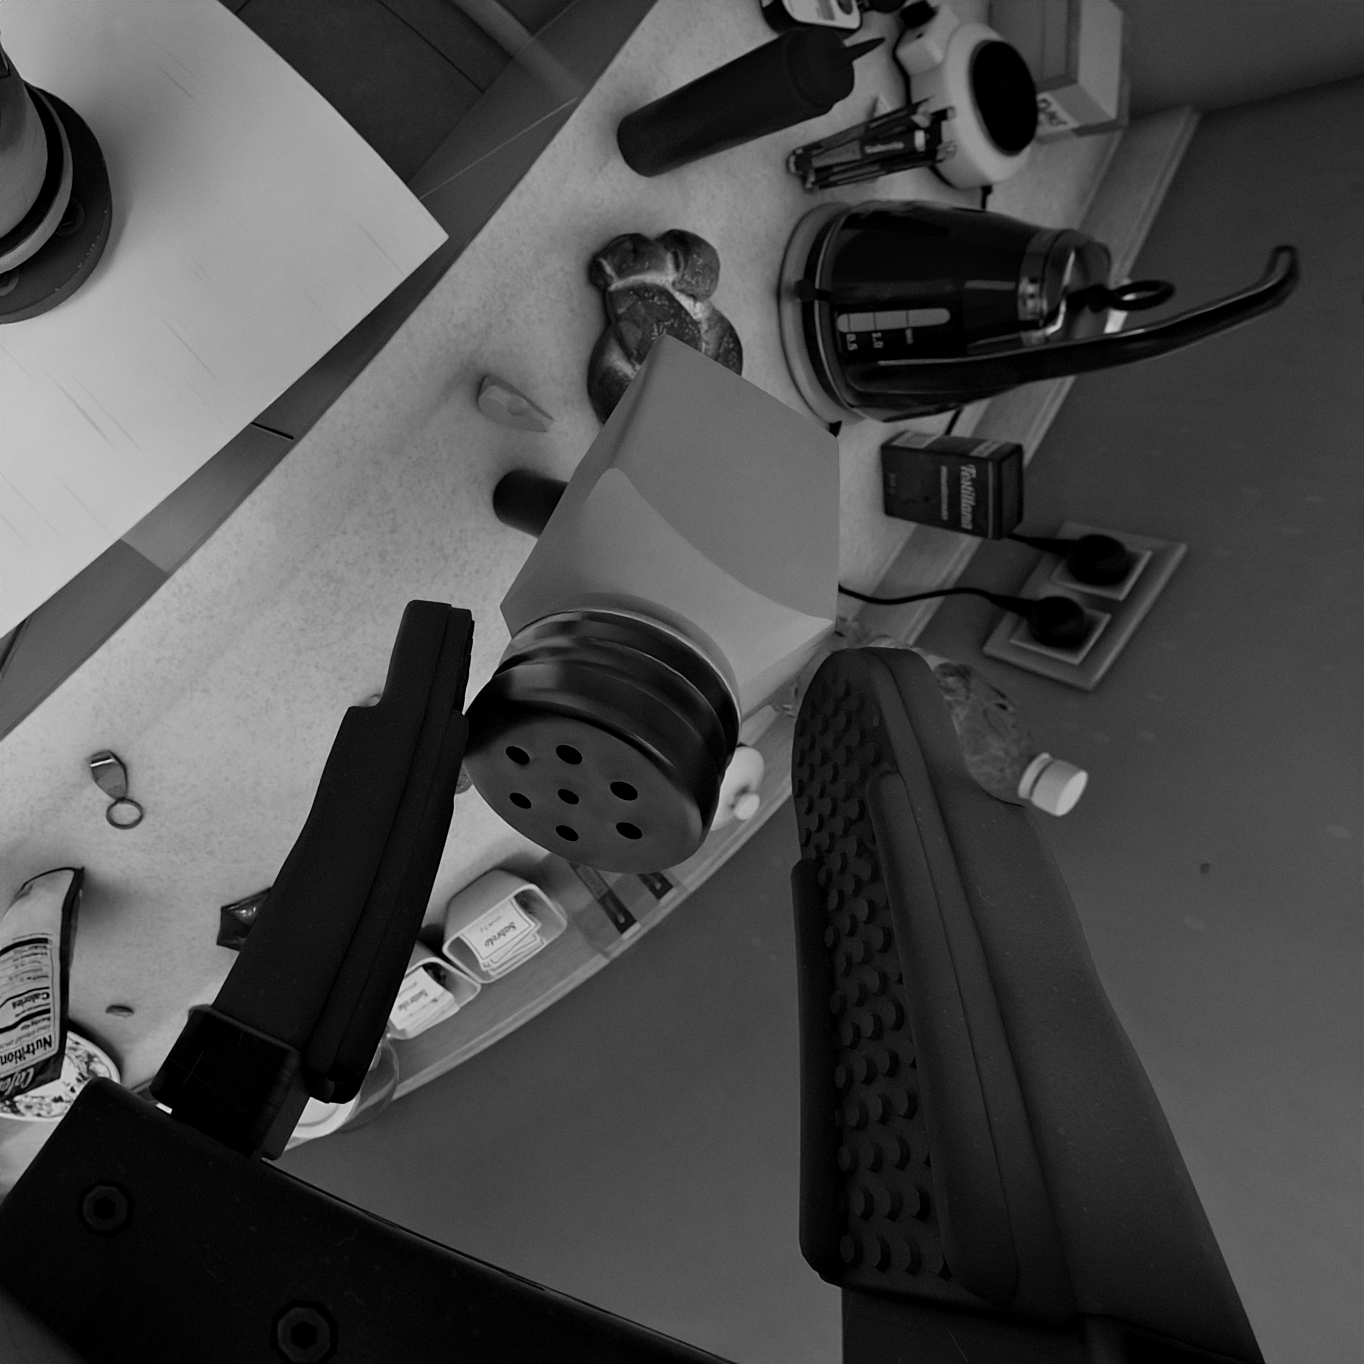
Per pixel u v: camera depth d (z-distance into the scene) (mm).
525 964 452
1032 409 234
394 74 1089
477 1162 332
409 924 52
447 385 402
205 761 479
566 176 357
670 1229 182
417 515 421
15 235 308
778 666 55
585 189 356
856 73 269
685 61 314
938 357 200
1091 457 182
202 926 510
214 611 457
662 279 317
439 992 416
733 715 53
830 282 279
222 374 401
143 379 410
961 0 213
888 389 239
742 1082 219
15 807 513
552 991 407
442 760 66
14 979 409
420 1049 468
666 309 305
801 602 54
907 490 300
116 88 378
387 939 51
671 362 88
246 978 53
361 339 557
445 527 419
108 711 484
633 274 321
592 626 68
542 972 429
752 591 57
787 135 302
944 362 194
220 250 387
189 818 490
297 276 382
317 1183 423
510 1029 419
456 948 429
